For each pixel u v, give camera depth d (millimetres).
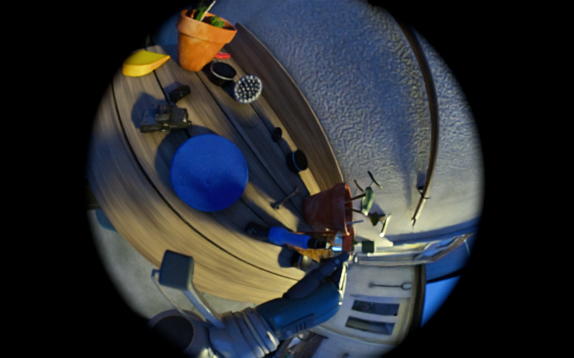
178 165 115
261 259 217
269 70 242
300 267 259
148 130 77
